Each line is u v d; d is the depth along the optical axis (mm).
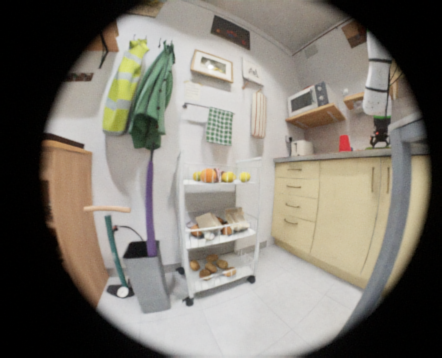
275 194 1159
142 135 586
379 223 429
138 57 494
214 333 336
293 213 967
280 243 1138
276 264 872
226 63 896
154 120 591
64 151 281
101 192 531
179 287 597
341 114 908
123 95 456
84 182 431
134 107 537
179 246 730
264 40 1160
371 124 778
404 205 149
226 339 310
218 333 337
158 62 544
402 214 150
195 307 472
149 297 383
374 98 347
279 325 367
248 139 1031
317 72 1188
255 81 1014
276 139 1196
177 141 762
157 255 433
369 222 478
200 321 391
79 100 418
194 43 760
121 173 596
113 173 571
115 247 469
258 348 265
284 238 1022
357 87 829
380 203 439
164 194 727
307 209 857
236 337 321
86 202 439
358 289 446
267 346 270
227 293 595
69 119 398
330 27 855
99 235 506
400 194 156
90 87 443
